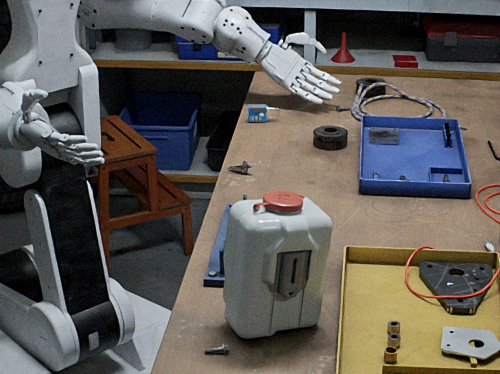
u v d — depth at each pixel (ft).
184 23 7.043
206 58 12.239
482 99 7.498
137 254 11.631
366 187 5.923
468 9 11.517
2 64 6.724
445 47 12.118
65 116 7.030
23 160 6.797
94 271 7.301
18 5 6.497
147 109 13.940
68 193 7.103
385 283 4.972
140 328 7.842
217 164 12.817
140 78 14.605
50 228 7.060
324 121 7.061
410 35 13.278
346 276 5.036
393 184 5.897
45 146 5.292
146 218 11.214
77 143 5.050
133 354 7.764
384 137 6.722
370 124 6.903
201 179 12.741
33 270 8.264
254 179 6.154
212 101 14.626
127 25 7.489
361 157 6.211
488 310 4.724
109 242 11.903
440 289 4.839
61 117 7.011
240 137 6.787
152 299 10.707
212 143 13.061
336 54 12.211
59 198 7.060
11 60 6.687
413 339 4.506
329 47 12.743
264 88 7.713
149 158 11.039
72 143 5.064
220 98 14.595
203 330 4.605
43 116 5.537
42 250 7.170
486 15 12.212
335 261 5.203
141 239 11.975
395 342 4.428
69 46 6.763
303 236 4.343
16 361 7.401
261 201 4.495
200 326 4.636
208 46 12.177
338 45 12.826
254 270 4.346
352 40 13.039
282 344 4.497
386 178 6.139
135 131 11.508
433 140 6.709
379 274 5.055
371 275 5.046
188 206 11.432
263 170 6.279
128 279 11.098
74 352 7.203
